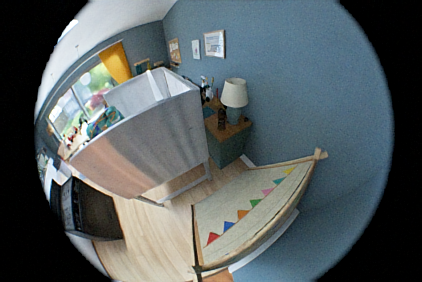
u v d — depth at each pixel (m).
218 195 1.080
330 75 0.311
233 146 1.195
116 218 0.842
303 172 0.489
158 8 1.026
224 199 0.897
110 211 0.824
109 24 0.639
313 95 0.470
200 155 0.843
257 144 1.203
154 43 2.252
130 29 1.501
